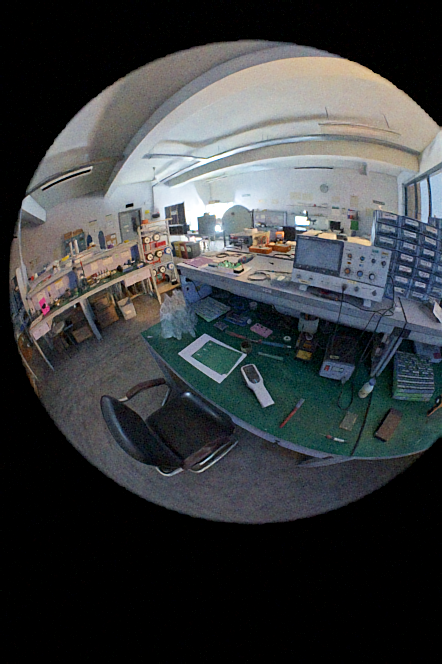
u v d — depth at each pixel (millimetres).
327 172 4636
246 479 496
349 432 340
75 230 2973
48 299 1096
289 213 5966
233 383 630
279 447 769
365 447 241
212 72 470
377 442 234
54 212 1872
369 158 2108
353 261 523
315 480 403
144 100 638
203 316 1063
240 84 636
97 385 1002
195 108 976
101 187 3193
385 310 489
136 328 2084
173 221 5831
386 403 384
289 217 6193
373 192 4001
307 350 757
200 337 903
